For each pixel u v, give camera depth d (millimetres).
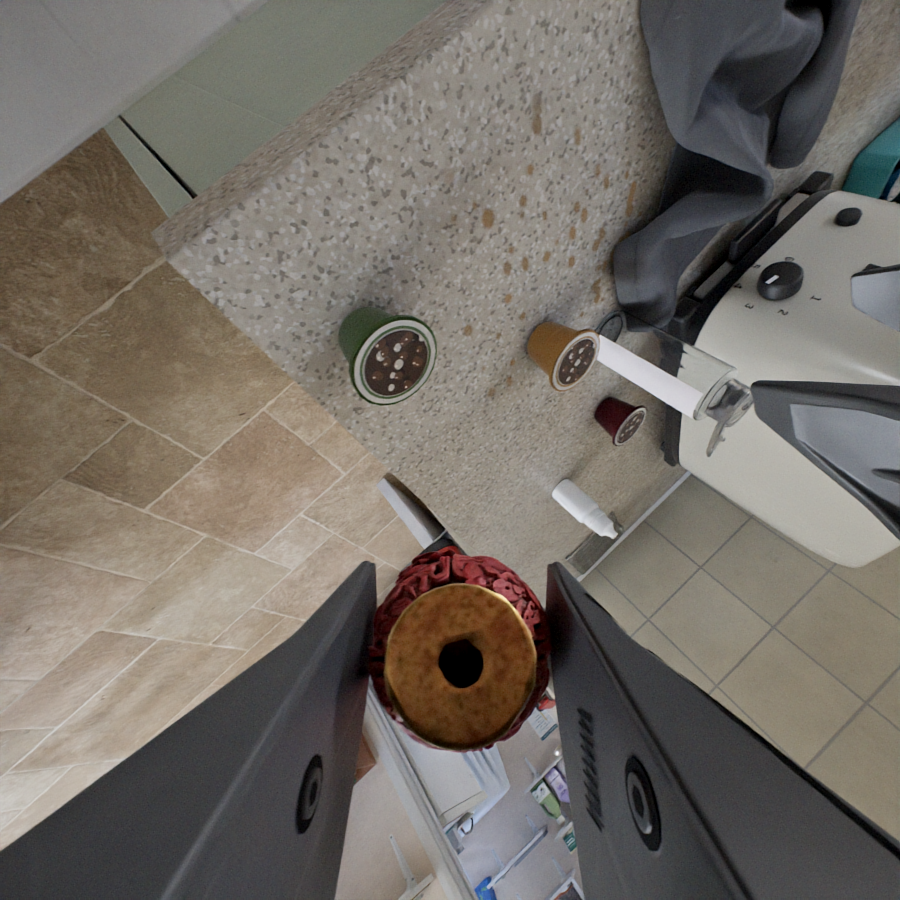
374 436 221
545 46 156
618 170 212
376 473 1634
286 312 158
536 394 285
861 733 461
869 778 444
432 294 191
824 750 464
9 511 975
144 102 450
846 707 474
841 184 375
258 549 1502
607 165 206
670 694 54
